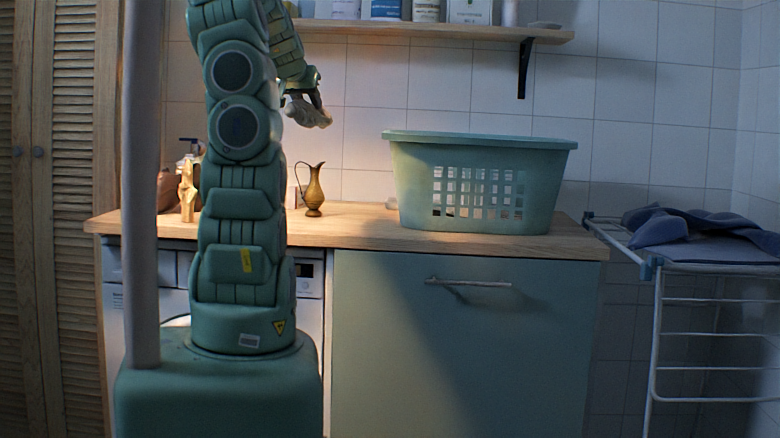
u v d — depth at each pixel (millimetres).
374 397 1750
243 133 1034
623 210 2304
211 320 1049
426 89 2279
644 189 2293
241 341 1046
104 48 1929
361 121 2300
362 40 2266
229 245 1058
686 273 1548
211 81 1033
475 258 1694
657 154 2276
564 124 2276
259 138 1038
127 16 915
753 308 2060
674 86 2244
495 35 2075
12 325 2062
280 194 1076
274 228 1061
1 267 2039
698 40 2221
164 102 2316
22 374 2080
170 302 1807
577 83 2257
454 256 1696
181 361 1022
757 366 1995
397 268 1705
